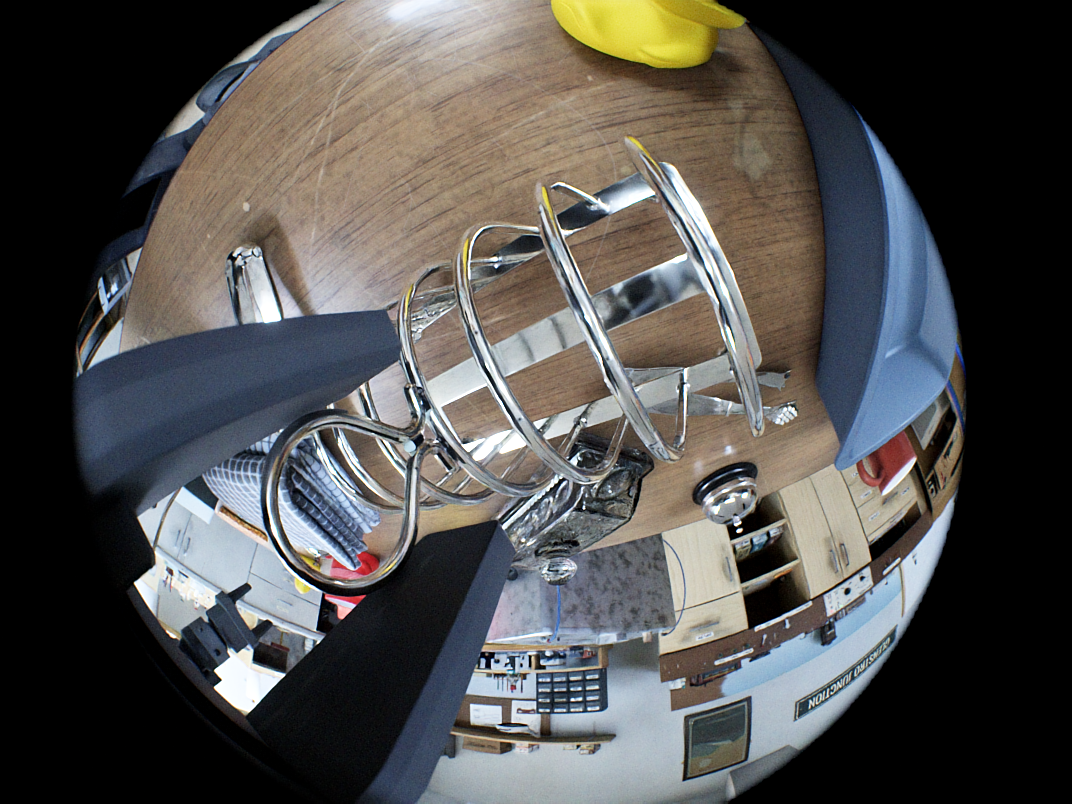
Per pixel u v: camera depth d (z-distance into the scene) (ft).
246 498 0.756
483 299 0.609
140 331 0.550
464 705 5.923
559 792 3.412
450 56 0.286
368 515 1.118
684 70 0.273
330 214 0.467
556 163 0.430
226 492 0.758
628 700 4.857
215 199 0.376
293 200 0.432
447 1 0.190
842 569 3.112
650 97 0.327
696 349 0.676
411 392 0.230
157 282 0.460
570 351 0.691
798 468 1.058
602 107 0.353
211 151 0.289
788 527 4.327
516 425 0.214
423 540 0.221
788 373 0.710
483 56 0.290
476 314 0.206
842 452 0.540
